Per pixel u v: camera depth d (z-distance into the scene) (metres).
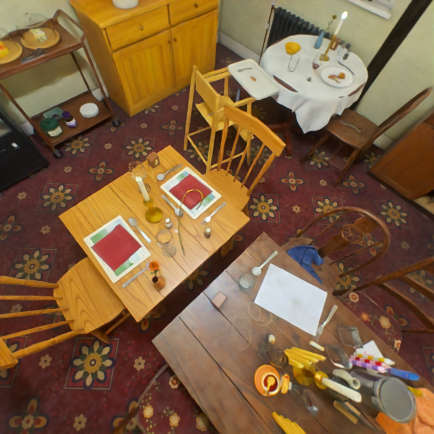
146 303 1.016
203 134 2.454
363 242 2.003
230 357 0.943
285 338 0.984
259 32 2.705
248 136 1.939
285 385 0.856
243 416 0.863
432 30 1.714
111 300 1.276
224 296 0.974
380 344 0.993
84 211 1.193
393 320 1.307
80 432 1.372
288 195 2.174
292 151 2.414
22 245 1.839
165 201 1.242
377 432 0.862
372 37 1.988
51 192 2.059
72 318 1.228
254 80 1.701
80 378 1.485
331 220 2.081
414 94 2.017
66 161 2.213
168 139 2.399
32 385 1.457
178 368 0.918
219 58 3.054
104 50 1.950
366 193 2.230
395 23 1.834
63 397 1.439
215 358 0.939
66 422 1.388
